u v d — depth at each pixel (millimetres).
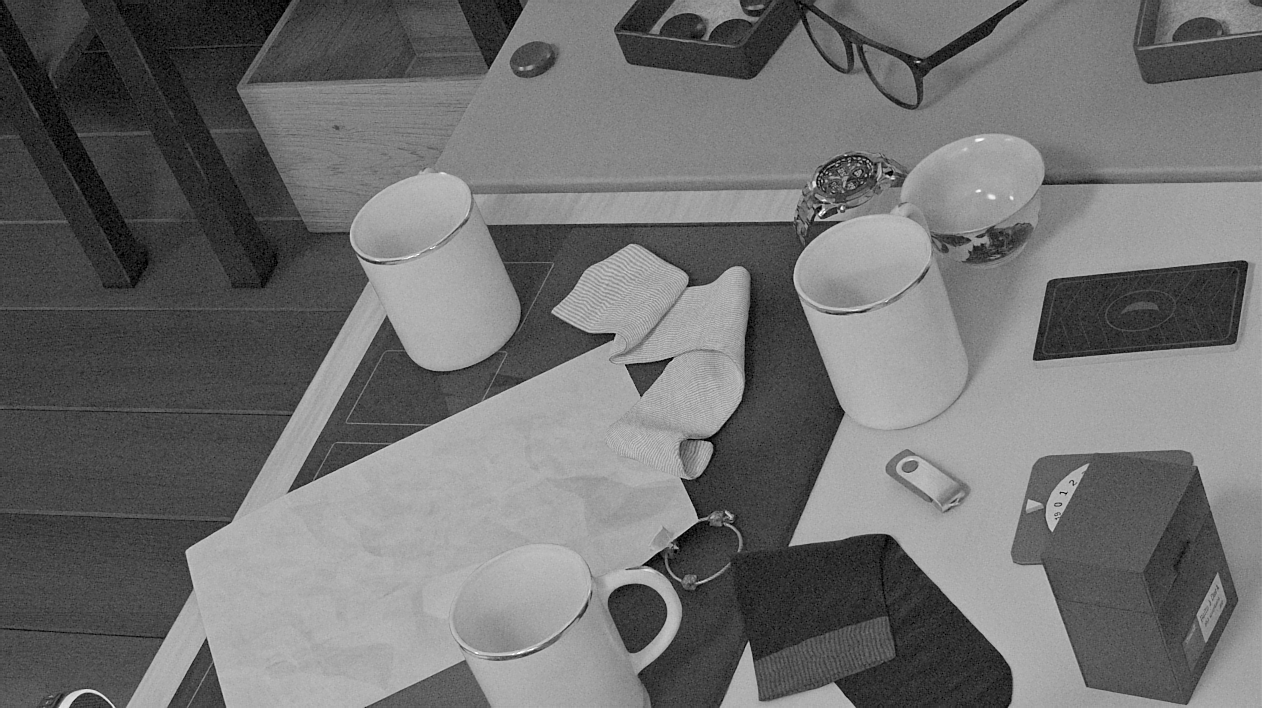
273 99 3488
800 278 1933
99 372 3564
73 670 3222
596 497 1996
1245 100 2069
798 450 1968
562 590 1853
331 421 2135
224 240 3542
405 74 3774
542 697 1799
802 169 2167
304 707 1947
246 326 3536
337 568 2028
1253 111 2059
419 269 2075
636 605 1918
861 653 1827
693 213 2171
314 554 2044
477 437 2074
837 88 2218
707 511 1956
